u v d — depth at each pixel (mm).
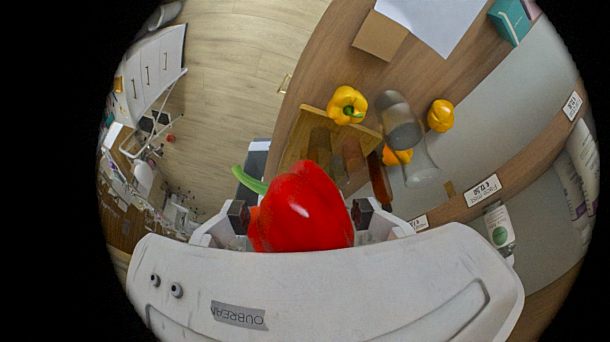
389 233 92
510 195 179
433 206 416
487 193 150
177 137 1164
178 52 395
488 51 211
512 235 123
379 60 284
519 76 180
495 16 99
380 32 218
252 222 93
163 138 1063
